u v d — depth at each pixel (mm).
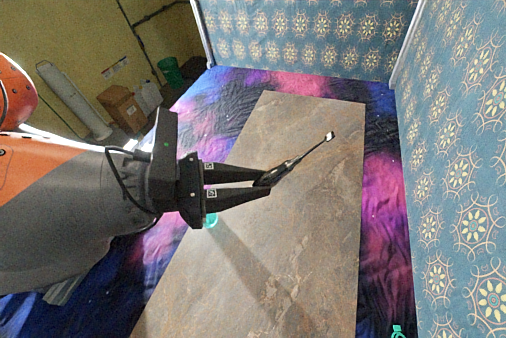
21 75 395
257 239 596
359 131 829
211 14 1071
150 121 2368
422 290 455
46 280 198
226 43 1161
